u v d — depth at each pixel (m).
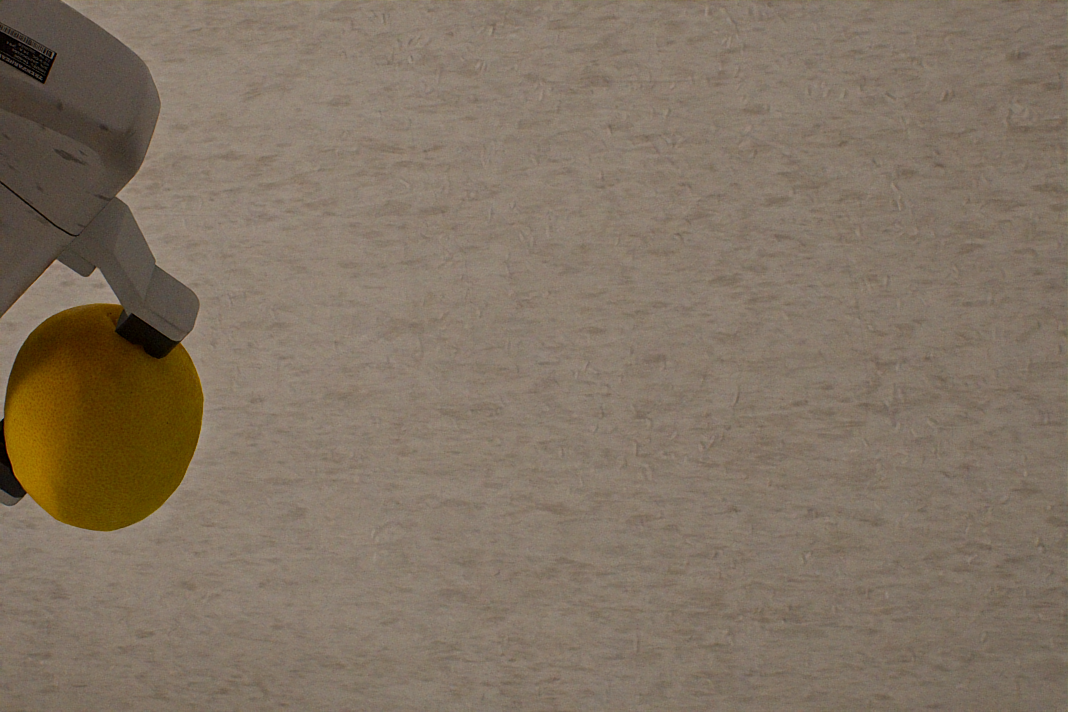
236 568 1.351
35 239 0.841
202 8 1.325
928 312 1.201
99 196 0.829
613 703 1.279
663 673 1.268
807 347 1.224
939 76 1.188
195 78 1.331
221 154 1.329
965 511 1.204
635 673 1.273
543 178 1.265
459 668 1.309
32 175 0.827
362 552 1.323
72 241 0.844
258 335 1.332
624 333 1.258
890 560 1.220
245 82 1.320
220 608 1.357
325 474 1.326
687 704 1.265
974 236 1.189
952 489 1.205
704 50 1.228
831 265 1.216
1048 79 1.170
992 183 1.184
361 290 1.308
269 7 1.311
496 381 1.285
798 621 1.240
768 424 1.235
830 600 1.233
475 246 1.282
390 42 1.288
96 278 1.364
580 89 1.253
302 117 1.310
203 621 1.361
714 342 1.241
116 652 1.383
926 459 1.208
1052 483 1.187
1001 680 1.206
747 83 1.222
